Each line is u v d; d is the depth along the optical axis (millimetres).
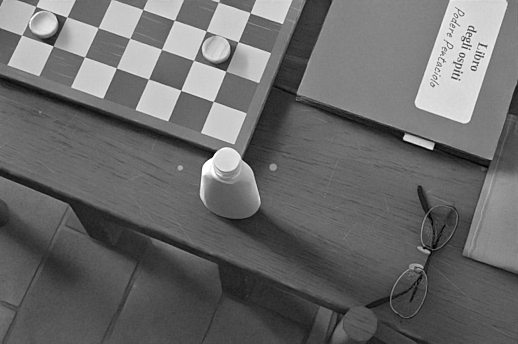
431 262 939
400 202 958
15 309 1693
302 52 1008
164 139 978
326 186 963
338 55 990
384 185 963
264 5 1012
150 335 1676
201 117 973
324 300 929
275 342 1672
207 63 991
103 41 999
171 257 1719
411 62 988
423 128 966
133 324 1682
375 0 1010
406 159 972
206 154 973
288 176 966
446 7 1007
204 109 975
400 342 779
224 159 829
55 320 1684
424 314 923
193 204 957
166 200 958
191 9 1010
